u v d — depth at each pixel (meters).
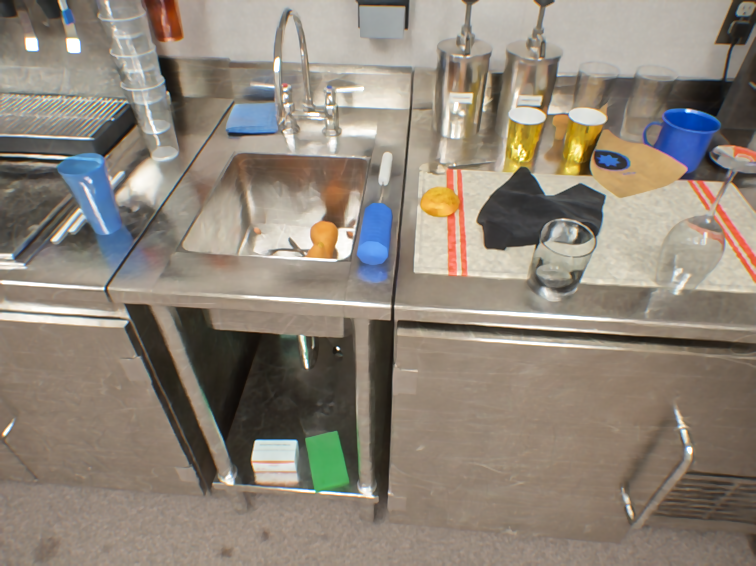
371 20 1.157
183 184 1.070
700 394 0.864
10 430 1.192
